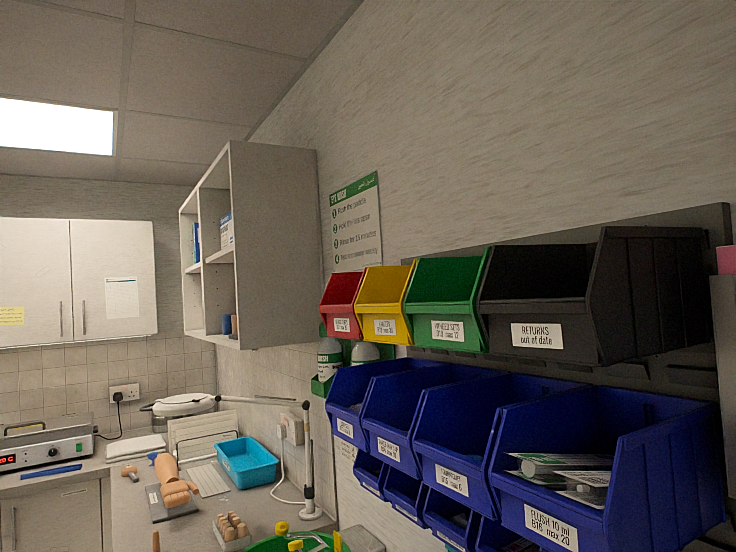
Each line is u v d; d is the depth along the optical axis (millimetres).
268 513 1479
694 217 513
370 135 1157
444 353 900
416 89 984
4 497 1830
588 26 636
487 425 703
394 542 1126
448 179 903
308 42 1338
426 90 954
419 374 825
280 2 1151
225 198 1794
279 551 1222
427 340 618
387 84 1081
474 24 827
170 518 1479
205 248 1745
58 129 1854
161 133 1965
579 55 649
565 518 426
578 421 585
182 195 2824
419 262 658
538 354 460
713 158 512
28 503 1898
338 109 1306
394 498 770
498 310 489
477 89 826
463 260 700
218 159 1436
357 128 1214
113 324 2326
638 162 584
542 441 550
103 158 2240
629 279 430
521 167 746
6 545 1855
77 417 2310
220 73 1486
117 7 1132
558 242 667
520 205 750
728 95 498
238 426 2422
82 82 1490
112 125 1846
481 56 815
